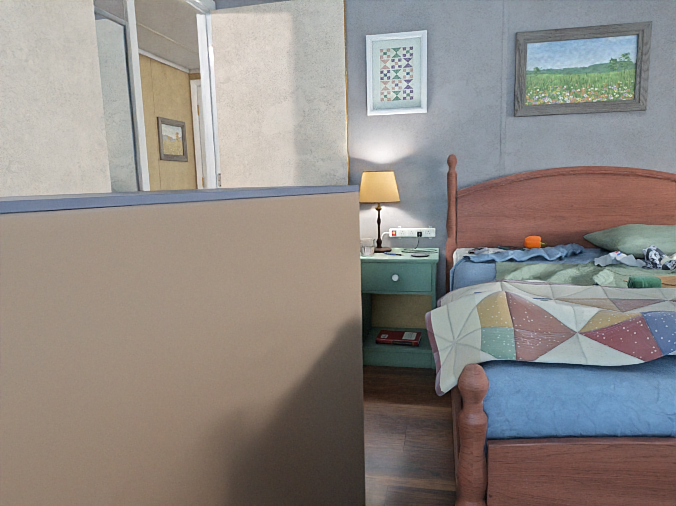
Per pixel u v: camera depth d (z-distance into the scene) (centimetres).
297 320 112.8
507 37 267.5
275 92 288.1
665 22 251.9
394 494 159.7
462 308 121.4
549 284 146.4
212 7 293.1
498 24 267.4
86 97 168.8
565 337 110.1
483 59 271.6
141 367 83.0
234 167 301.7
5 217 65.9
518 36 264.1
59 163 159.5
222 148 301.8
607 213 265.3
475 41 271.0
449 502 155.1
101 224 76.0
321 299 118.9
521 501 95.6
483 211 277.9
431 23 274.1
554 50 263.4
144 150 226.3
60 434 73.5
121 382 80.4
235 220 96.5
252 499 105.7
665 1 250.5
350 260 127.0
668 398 92.5
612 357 102.0
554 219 271.1
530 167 275.3
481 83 273.7
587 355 103.7
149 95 449.6
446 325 120.6
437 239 291.6
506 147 276.2
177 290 87.4
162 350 85.9
